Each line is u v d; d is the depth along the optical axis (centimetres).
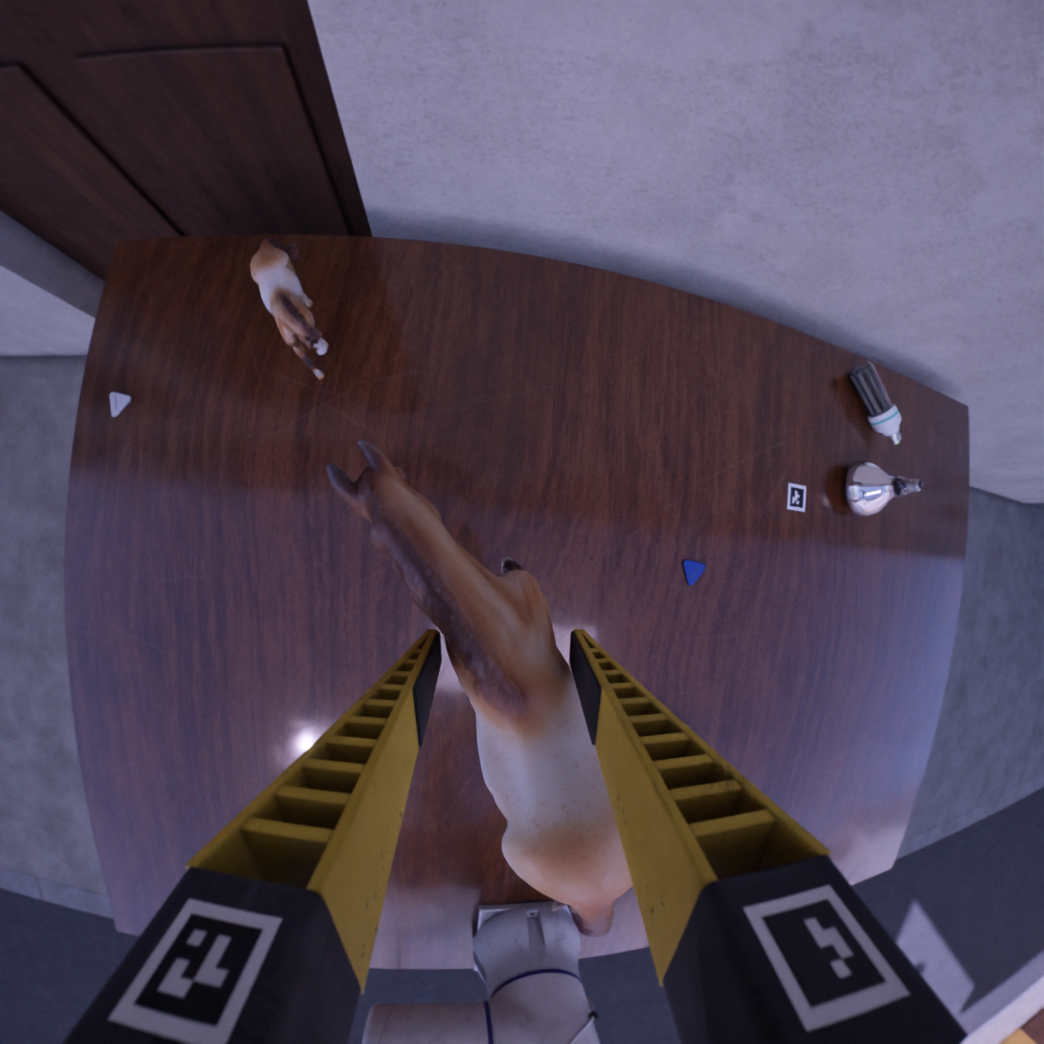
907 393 66.0
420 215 53.7
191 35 28.9
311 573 50.5
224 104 38.1
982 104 20.8
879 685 66.2
